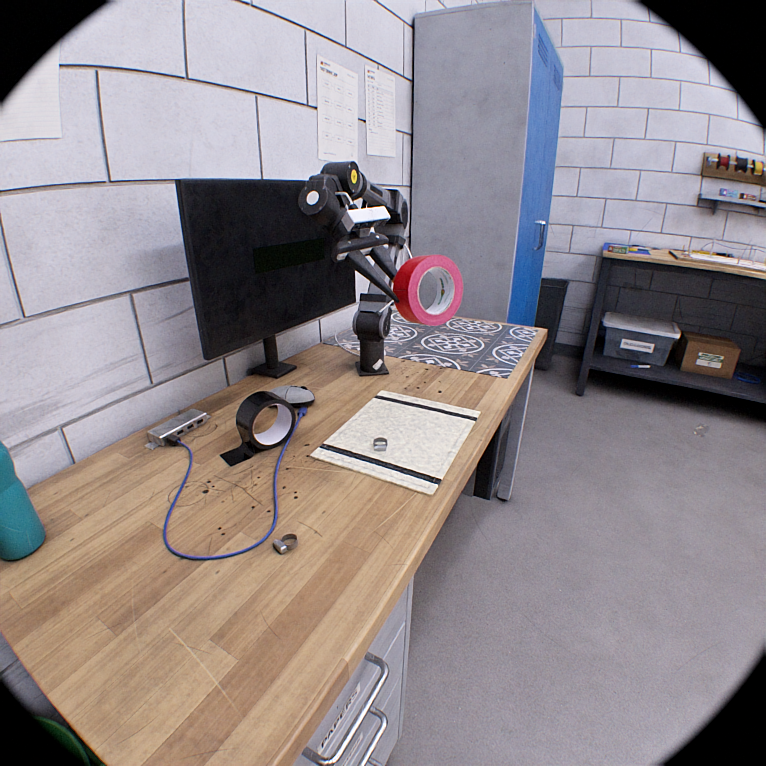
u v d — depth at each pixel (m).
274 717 0.339
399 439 0.757
